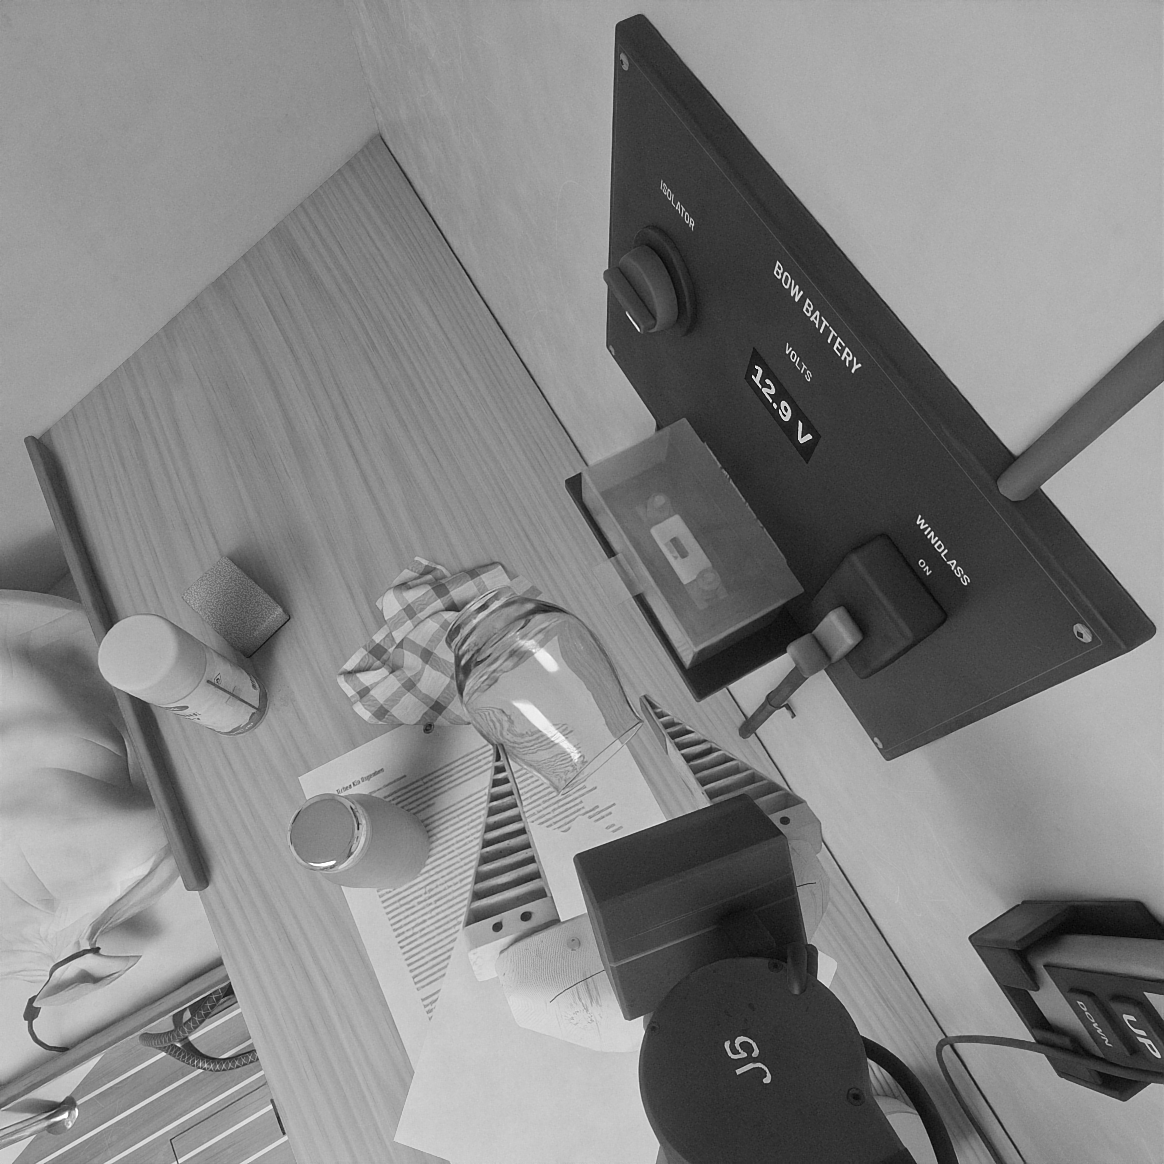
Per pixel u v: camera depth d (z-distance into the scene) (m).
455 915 0.768
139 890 0.898
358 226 1.055
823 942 0.758
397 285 1.022
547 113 0.572
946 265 0.305
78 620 0.931
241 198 0.994
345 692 0.839
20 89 0.734
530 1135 0.705
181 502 0.921
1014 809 0.445
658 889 0.260
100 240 0.877
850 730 0.602
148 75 0.819
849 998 0.742
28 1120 1.336
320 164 1.063
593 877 0.271
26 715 0.818
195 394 0.969
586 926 0.338
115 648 0.653
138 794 0.887
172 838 0.767
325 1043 0.733
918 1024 0.734
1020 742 0.409
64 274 0.866
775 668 0.686
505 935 0.349
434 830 0.795
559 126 0.564
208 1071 1.447
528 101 0.592
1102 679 0.334
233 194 0.981
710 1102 0.211
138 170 0.867
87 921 0.867
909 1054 0.726
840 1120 0.200
